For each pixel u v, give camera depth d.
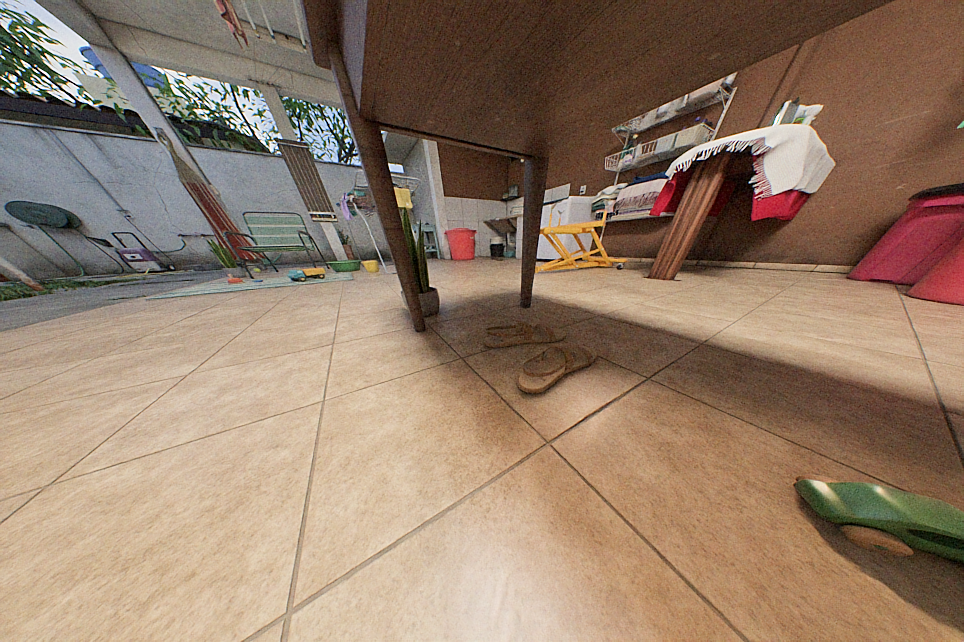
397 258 0.548
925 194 1.021
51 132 2.358
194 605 0.171
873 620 0.156
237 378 0.473
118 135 2.551
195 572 0.189
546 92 0.341
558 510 0.225
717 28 0.244
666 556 0.190
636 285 1.283
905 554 0.177
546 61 0.282
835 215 1.412
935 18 1.038
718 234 1.882
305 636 0.156
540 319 0.774
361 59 0.275
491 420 0.341
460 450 0.293
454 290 1.296
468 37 0.246
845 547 0.192
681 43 0.261
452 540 0.204
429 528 0.213
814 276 1.386
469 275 1.882
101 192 2.681
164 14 1.705
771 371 0.441
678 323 0.700
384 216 0.488
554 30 0.240
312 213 2.866
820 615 0.158
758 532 0.203
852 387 0.389
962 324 0.630
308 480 0.261
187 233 3.172
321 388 0.431
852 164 1.313
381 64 0.279
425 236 4.418
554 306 0.921
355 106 0.383
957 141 1.082
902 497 0.187
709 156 1.074
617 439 0.302
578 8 0.218
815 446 0.284
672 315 0.774
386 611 0.166
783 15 0.232
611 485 0.246
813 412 0.337
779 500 0.228
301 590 0.177
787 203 1.188
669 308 0.850
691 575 0.179
